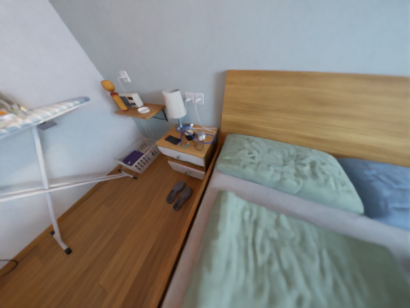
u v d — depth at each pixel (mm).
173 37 487
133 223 839
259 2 325
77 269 649
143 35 524
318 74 377
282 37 365
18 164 602
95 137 956
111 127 1066
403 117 367
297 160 497
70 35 655
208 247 281
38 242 750
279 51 396
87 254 704
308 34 337
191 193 987
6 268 631
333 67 371
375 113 392
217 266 250
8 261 639
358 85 356
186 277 324
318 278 252
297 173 453
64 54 656
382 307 205
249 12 349
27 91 569
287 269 264
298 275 256
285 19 332
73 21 588
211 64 521
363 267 250
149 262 670
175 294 300
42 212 745
